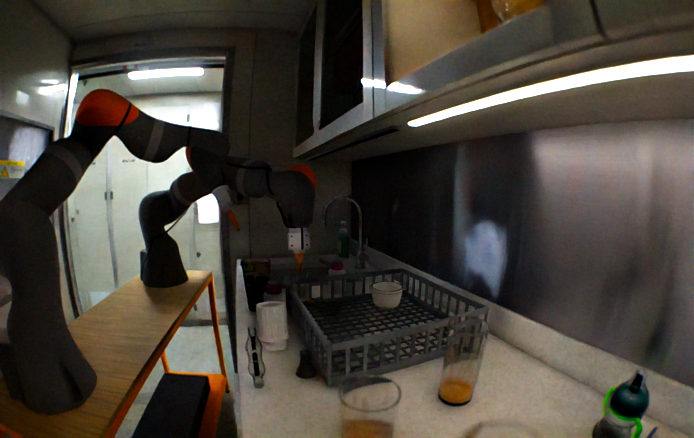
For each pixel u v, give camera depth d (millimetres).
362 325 761
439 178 889
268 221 1487
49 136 963
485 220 709
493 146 665
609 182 381
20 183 381
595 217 415
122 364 582
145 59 1180
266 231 1489
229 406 1478
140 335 752
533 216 563
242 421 384
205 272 1490
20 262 317
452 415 397
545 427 305
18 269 314
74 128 568
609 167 378
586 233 435
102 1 743
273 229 1500
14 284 310
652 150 287
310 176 947
